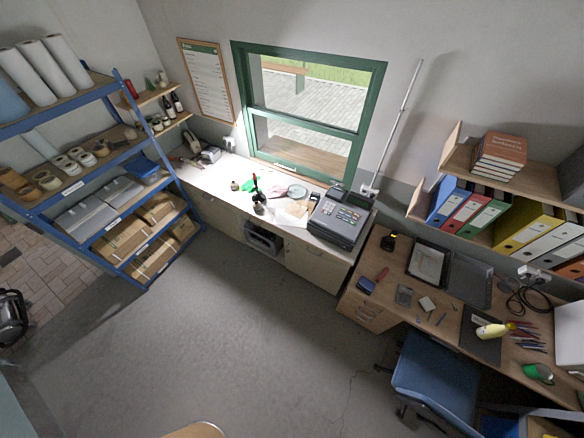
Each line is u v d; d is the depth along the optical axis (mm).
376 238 1860
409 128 1289
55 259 2745
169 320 2231
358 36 1121
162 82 1978
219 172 2219
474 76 994
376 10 1018
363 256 1763
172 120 2223
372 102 1312
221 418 1753
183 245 2639
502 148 976
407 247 1793
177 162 2356
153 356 2042
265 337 2092
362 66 1260
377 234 1884
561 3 756
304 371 1914
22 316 2161
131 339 2140
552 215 979
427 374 1496
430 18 944
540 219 983
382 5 996
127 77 1873
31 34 1360
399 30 1023
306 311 2218
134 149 1711
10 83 1366
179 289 2426
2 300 2189
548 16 787
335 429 1682
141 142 1735
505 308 1477
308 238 1686
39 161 1618
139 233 2104
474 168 1024
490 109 1041
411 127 1280
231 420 1743
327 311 2208
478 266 1653
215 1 1390
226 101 1931
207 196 2203
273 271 2501
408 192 1586
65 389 1921
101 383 1934
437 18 933
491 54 921
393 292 1578
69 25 1478
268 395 1826
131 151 1697
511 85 951
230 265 2574
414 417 1701
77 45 1547
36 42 1142
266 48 1433
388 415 1715
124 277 2100
